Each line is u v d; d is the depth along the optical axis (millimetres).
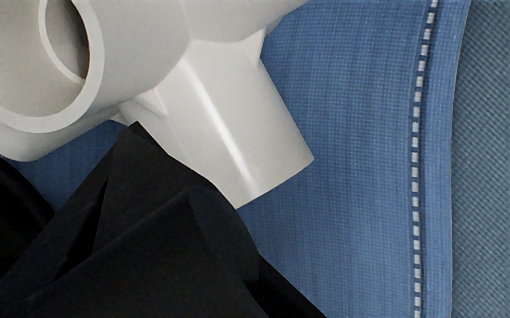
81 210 135
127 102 199
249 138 195
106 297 88
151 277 87
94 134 277
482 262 244
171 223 89
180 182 117
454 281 249
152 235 89
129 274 88
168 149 197
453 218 244
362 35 238
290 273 263
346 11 238
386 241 249
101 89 166
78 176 283
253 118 196
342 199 251
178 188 116
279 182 196
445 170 239
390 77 238
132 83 178
